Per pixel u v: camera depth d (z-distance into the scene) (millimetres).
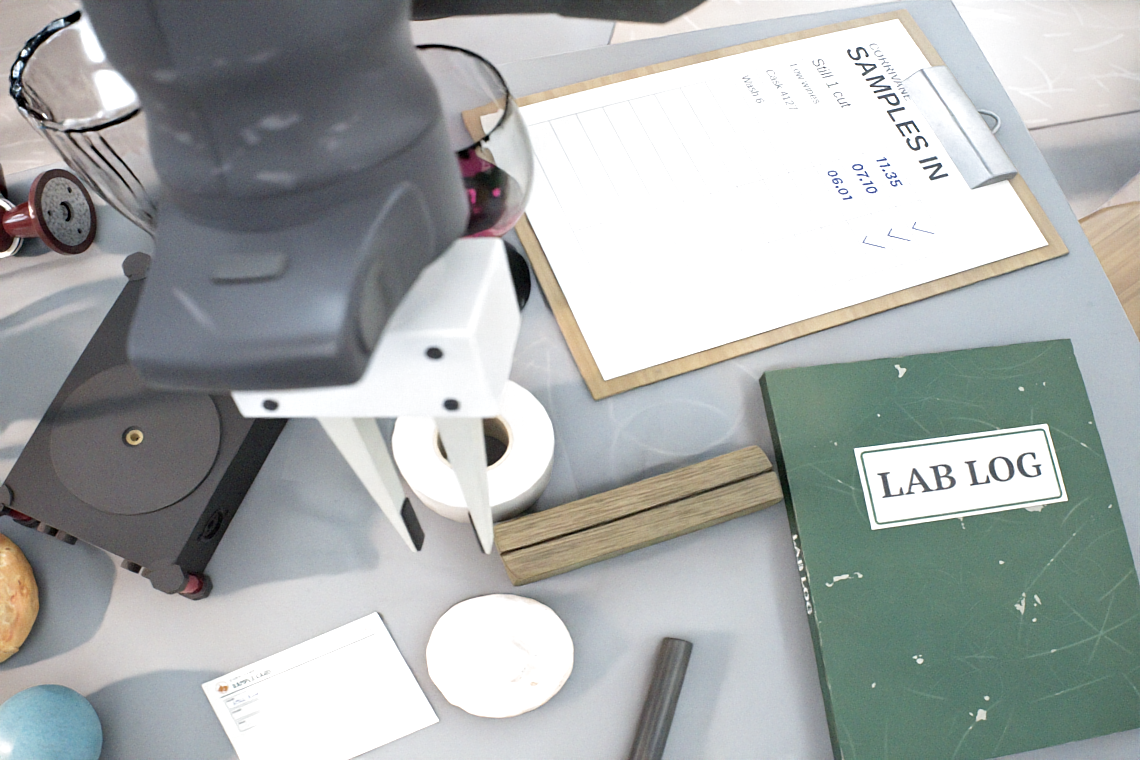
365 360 291
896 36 718
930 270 654
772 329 638
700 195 667
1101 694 553
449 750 553
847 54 710
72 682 558
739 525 601
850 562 577
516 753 554
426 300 354
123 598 576
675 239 656
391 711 559
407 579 585
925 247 660
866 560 578
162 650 566
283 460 607
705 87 696
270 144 280
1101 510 590
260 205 291
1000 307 653
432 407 372
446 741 555
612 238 655
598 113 686
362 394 371
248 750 548
